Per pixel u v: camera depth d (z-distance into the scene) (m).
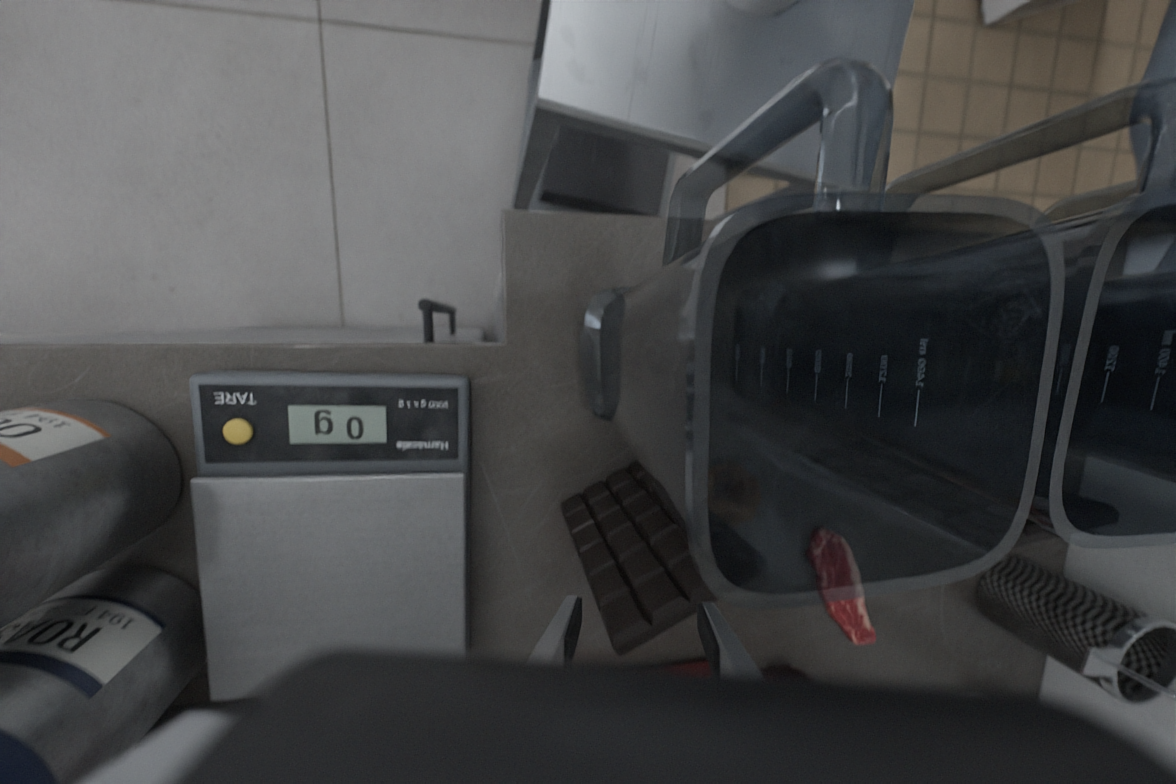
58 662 0.253
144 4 1.000
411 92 1.119
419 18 1.096
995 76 1.390
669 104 0.463
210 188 1.077
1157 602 0.444
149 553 0.340
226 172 1.077
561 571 0.402
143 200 1.057
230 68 1.046
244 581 0.316
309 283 1.147
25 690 0.235
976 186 1.440
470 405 0.364
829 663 0.473
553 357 0.370
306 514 0.317
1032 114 1.434
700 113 0.470
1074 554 0.506
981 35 1.360
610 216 0.360
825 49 0.482
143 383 0.321
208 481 0.302
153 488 0.304
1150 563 0.448
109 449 0.280
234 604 0.318
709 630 0.139
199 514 0.304
